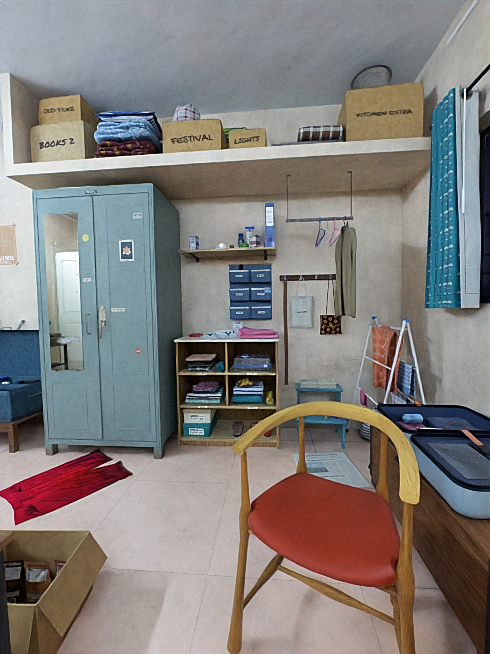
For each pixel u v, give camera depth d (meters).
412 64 2.006
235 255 2.472
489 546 0.797
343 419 2.188
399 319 2.450
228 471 1.892
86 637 0.931
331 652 0.880
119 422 2.070
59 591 0.879
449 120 1.506
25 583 1.100
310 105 2.408
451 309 1.767
